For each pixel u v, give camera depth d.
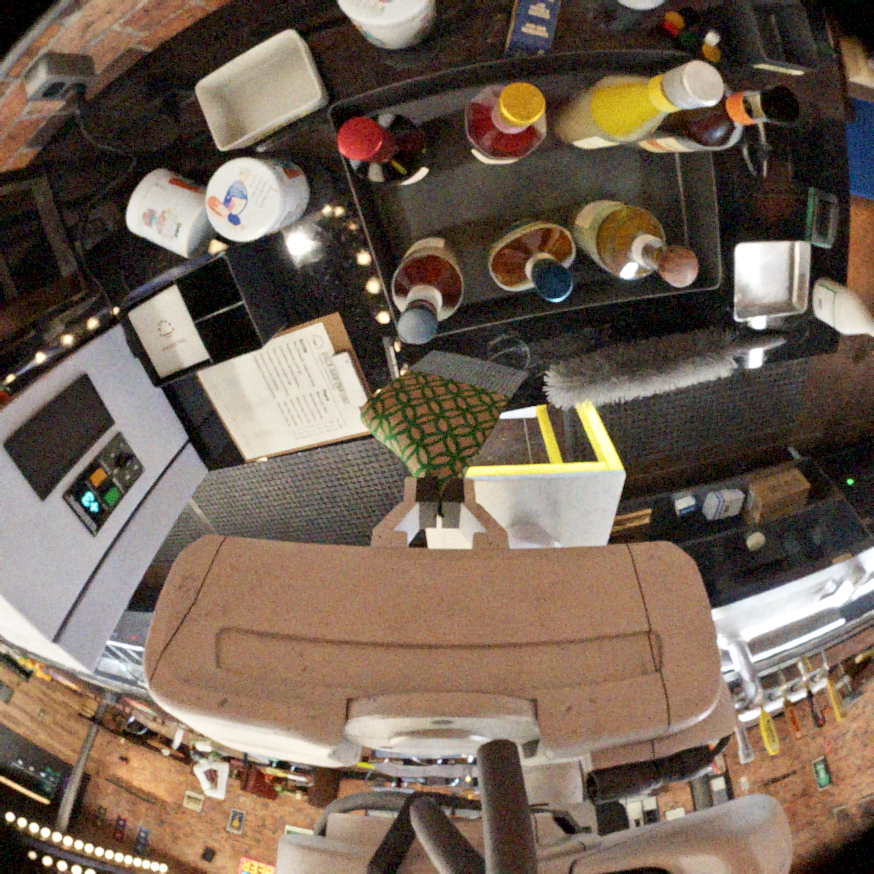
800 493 1.744
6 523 0.338
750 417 1.876
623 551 0.143
